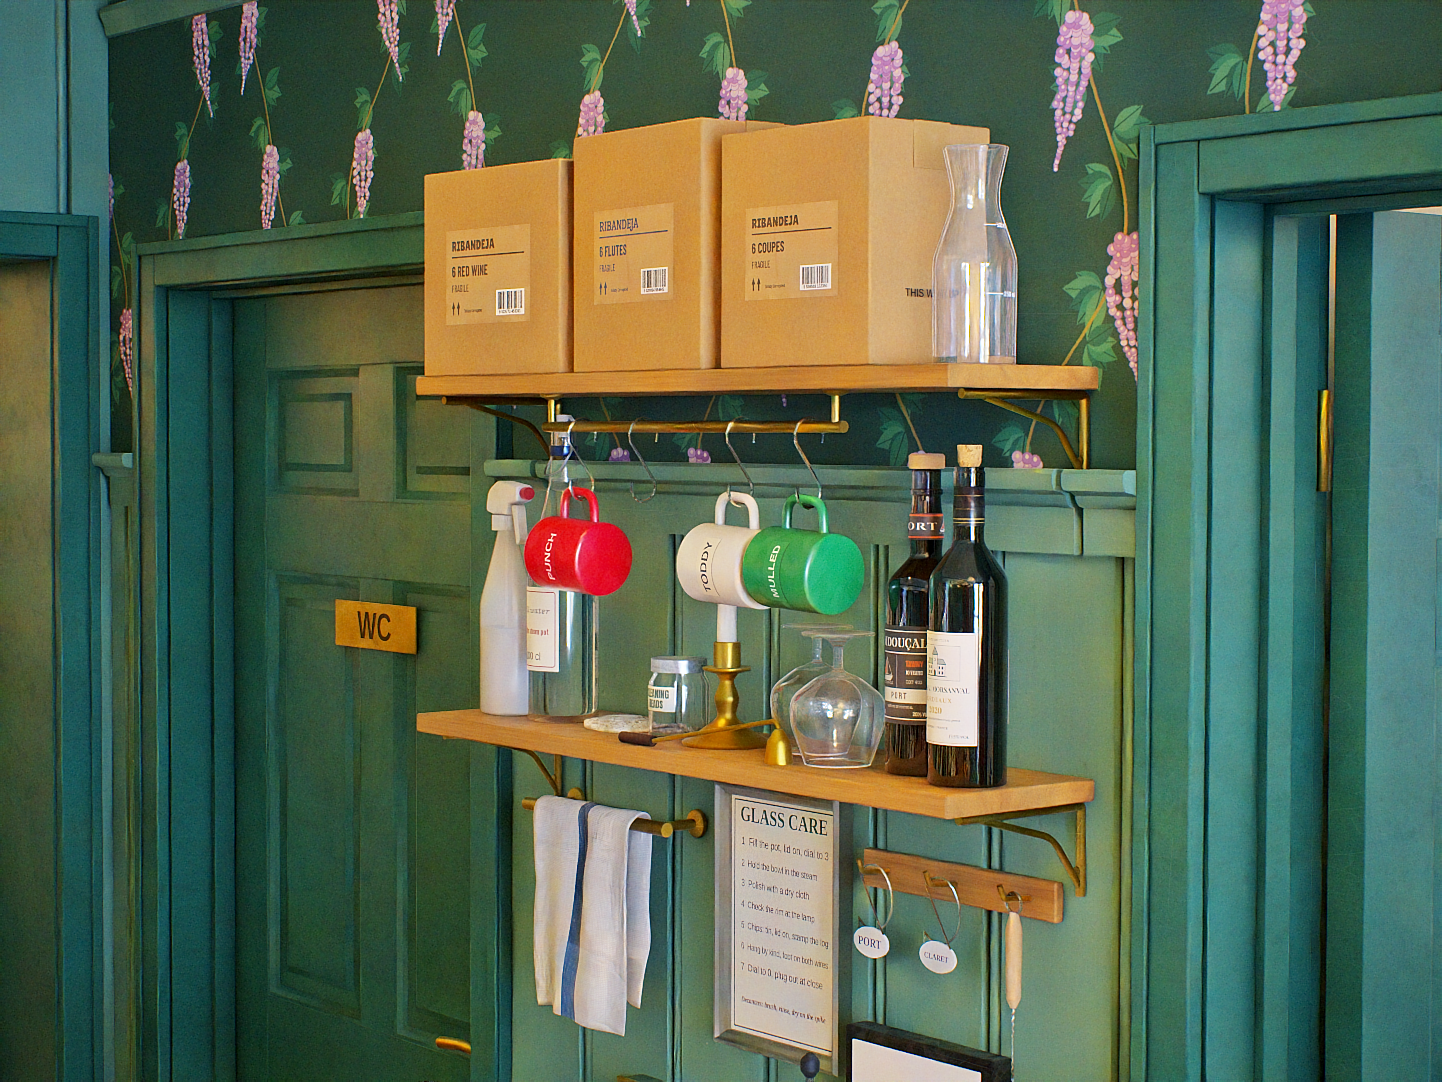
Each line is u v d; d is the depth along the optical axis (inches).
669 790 121.12
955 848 106.42
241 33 150.38
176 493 158.72
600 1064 125.67
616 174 110.48
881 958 110.12
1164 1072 96.86
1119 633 99.56
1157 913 96.95
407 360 145.15
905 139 99.45
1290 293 97.19
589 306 112.37
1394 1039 99.90
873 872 108.07
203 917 160.80
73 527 162.16
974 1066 103.92
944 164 100.75
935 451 106.79
